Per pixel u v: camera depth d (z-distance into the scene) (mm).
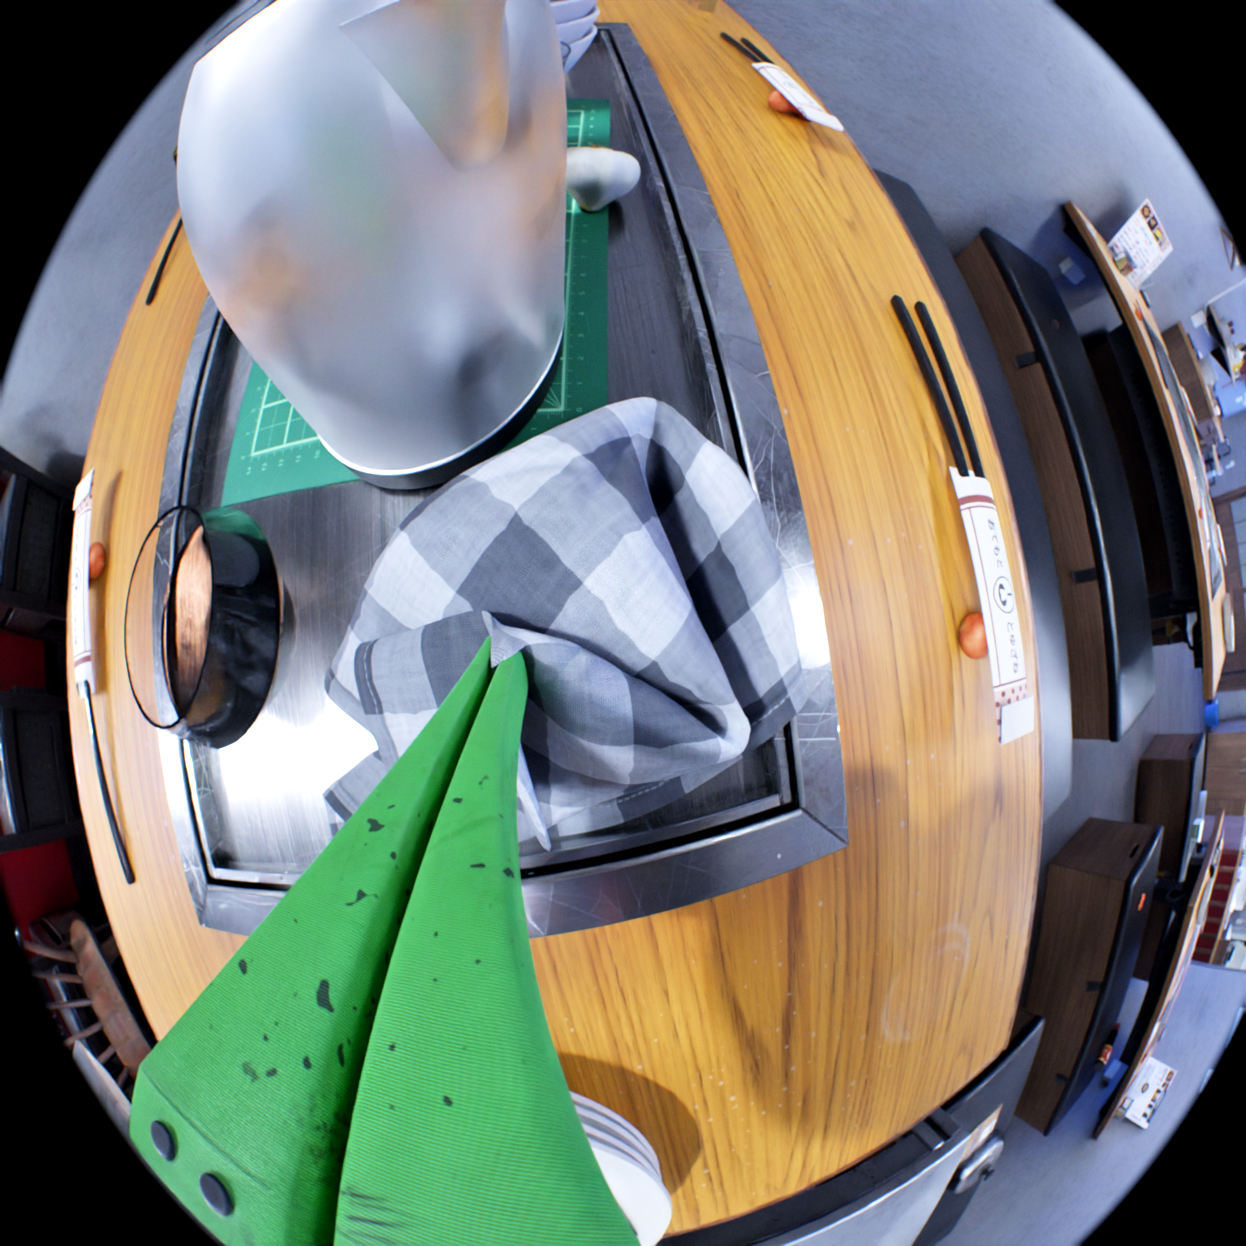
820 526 207
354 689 163
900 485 218
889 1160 220
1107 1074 614
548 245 122
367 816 56
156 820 137
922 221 628
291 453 181
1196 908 418
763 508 200
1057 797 563
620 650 130
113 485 139
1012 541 233
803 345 216
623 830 190
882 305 231
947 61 300
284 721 175
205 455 171
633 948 180
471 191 77
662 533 150
